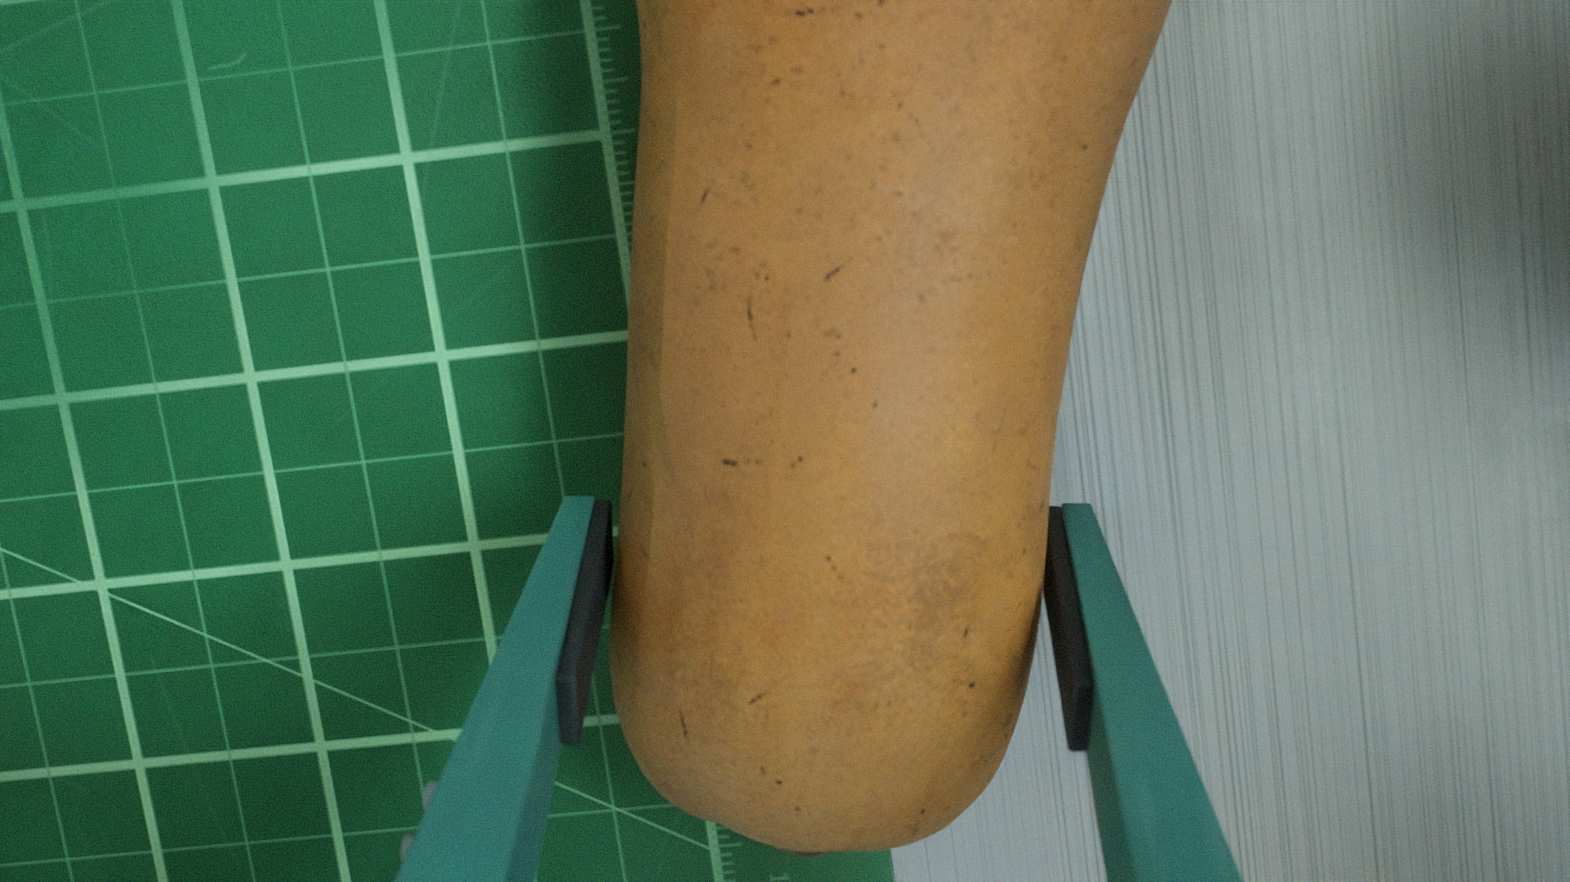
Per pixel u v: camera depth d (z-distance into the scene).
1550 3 0.214
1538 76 0.215
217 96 0.226
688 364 0.183
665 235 0.184
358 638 0.238
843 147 0.171
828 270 0.174
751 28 0.170
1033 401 0.186
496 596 0.236
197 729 0.243
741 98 0.173
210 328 0.232
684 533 0.187
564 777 0.240
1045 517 0.197
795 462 0.179
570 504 0.207
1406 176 0.219
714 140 0.177
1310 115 0.218
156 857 0.247
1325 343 0.223
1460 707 0.231
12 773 0.246
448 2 0.222
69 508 0.238
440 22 0.222
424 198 0.226
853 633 0.183
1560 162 0.217
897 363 0.177
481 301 0.228
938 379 0.178
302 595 0.238
